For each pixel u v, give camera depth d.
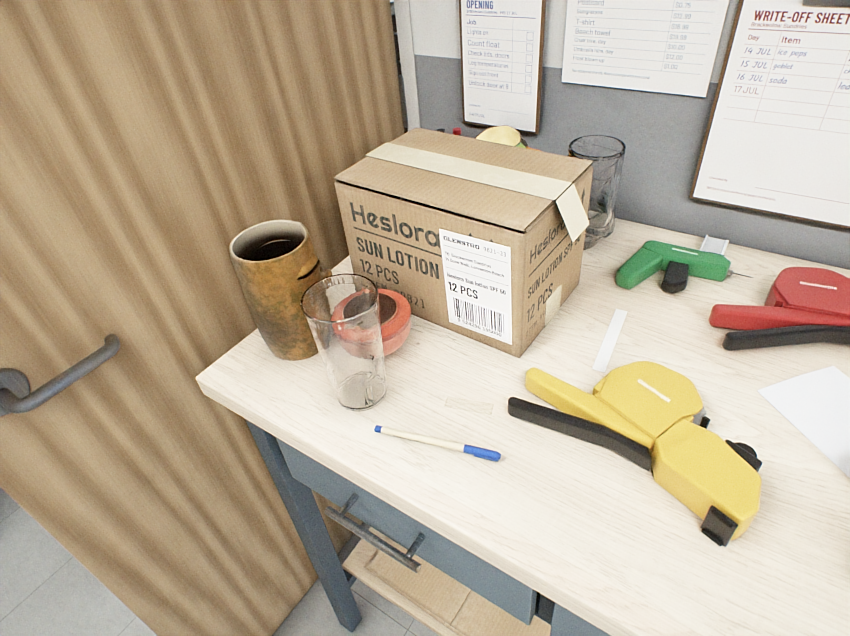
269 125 0.840
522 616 0.662
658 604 0.479
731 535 0.494
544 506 0.559
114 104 0.648
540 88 0.894
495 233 0.621
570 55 0.846
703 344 0.712
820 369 0.660
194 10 0.690
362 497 0.736
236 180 0.823
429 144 0.788
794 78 0.696
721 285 0.798
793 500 0.540
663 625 0.466
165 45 0.675
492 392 0.682
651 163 0.877
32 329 0.654
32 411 0.685
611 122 0.876
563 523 0.543
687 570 0.498
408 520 0.691
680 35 0.749
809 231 0.804
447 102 1.028
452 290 0.721
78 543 0.800
